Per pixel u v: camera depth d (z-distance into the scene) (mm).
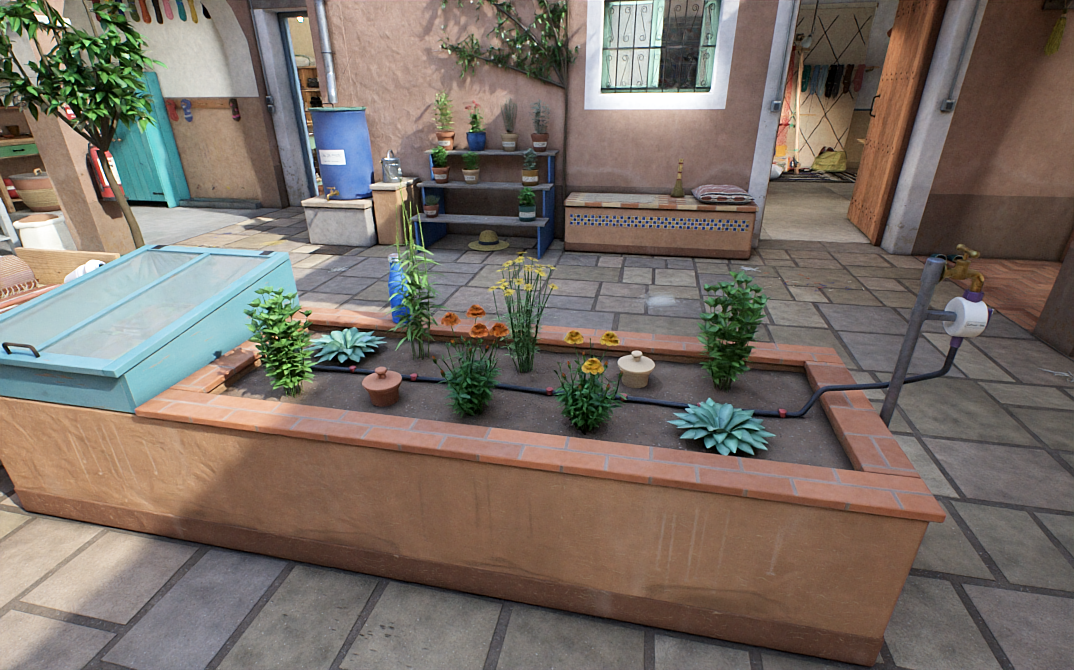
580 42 4286
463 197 5037
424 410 1514
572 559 1339
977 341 2908
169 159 6495
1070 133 3859
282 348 1510
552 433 1406
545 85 4474
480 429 1335
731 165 4426
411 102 4769
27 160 6633
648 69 4317
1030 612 1409
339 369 1717
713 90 4228
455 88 4639
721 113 4283
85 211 4254
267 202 6467
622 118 4455
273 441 1391
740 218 4186
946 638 1346
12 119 6444
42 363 1423
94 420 1511
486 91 4596
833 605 1223
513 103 4480
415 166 5009
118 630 1392
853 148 8958
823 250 4569
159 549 1634
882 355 2769
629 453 1241
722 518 1187
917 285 3738
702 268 4144
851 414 1379
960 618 1396
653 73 4374
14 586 1516
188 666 1298
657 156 4519
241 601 1464
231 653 1328
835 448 1335
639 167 4587
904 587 1484
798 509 1134
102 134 2486
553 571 1371
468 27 4415
